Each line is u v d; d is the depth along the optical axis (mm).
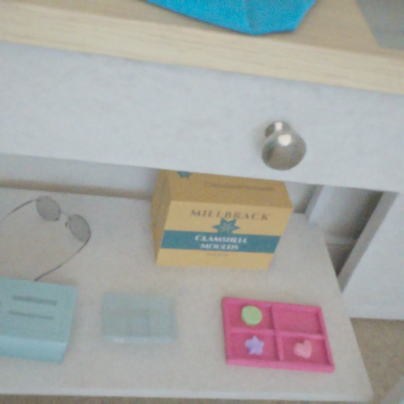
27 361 871
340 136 488
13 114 446
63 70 426
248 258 1064
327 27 444
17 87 431
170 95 447
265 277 1079
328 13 462
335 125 480
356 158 505
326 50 420
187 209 964
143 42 403
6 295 876
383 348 1256
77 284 985
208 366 926
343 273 1228
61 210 1094
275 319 999
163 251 1025
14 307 865
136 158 485
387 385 1193
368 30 455
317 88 455
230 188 996
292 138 449
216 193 980
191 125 468
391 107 473
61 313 874
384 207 1092
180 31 400
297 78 433
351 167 512
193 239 1013
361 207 1281
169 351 931
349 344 1010
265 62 422
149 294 1000
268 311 1020
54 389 853
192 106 456
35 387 846
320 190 1153
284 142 448
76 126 459
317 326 1018
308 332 1006
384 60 430
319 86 454
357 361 989
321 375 955
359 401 957
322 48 420
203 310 999
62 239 1046
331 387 943
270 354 959
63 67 424
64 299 892
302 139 454
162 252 1026
